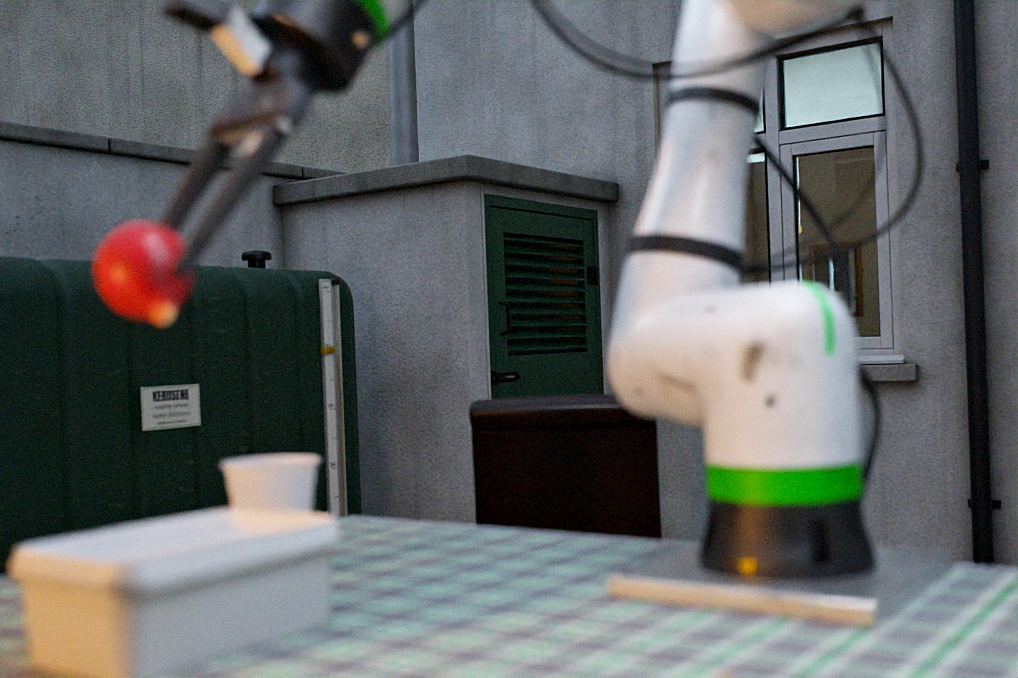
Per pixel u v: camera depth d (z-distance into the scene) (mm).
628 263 1168
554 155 4973
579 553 1188
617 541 1251
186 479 3213
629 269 1160
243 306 3404
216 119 949
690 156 1152
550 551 1206
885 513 4163
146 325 3119
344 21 908
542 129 5007
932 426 4057
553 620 905
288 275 3667
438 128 5352
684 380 1028
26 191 3628
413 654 820
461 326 4016
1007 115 3885
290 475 3542
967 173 3887
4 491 2763
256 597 845
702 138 1152
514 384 4222
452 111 5300
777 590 905
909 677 723
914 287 4082
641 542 1239
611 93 4797
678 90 1176
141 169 3991
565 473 2492
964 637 811
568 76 4921
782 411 942
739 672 747
